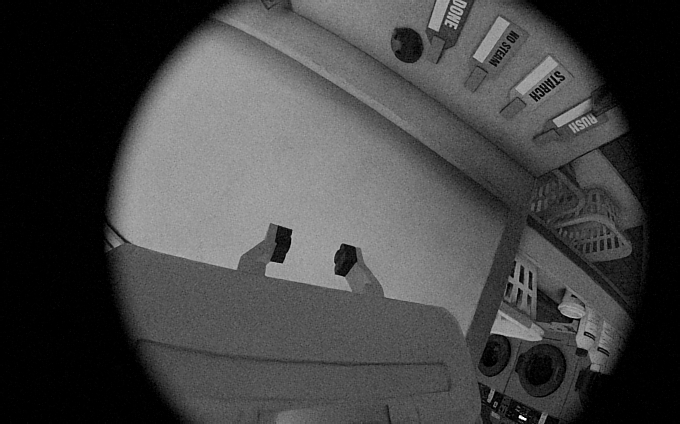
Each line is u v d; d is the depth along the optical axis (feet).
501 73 0.992
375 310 0.429
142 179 0.938
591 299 2.160
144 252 0.280
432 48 1.027
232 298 0.310
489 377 9.389
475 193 1.425
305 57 1.121
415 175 1.333
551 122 1.044
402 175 1.310
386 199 1.252
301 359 0.306
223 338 0.271
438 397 0.369
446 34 0.952
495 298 1.303
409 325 0.447
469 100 1.191
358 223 1.182
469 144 1.283
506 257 1.383
